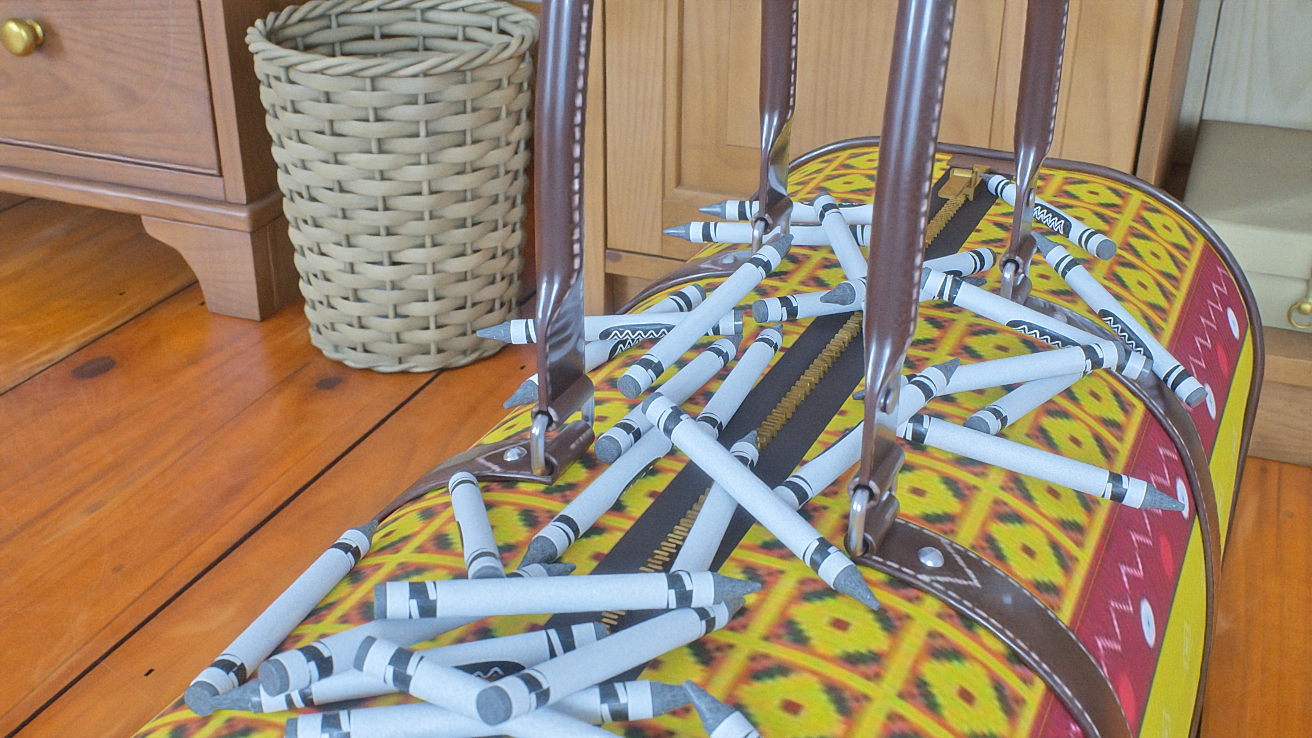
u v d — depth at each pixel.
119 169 1.216
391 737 0.322
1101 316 0.551
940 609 0.385
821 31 1.005
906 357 0.505
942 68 0.346
